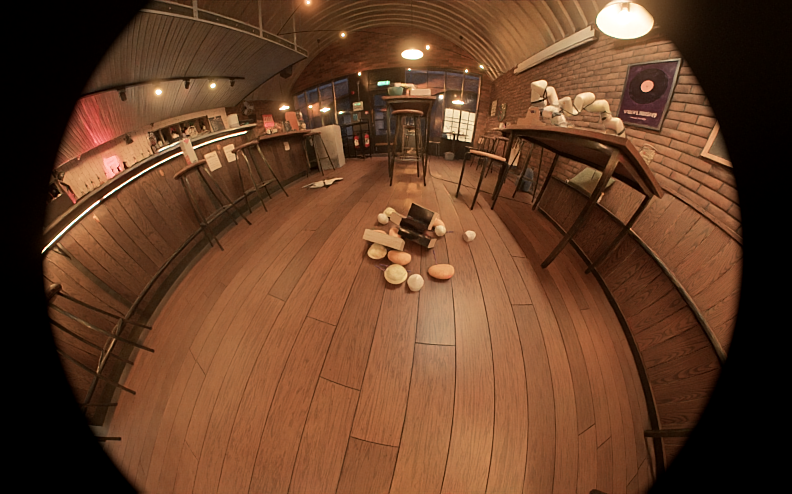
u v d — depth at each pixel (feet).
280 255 2.197
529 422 0.439
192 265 1.930
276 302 1.530
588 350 0.644
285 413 0.636
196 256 2.227
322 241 2.446
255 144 2.701
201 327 0.959
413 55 2.912
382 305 1.575
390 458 0.457
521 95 3.545
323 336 1.286
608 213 1.001
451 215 3.049
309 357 1.105
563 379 0.590
